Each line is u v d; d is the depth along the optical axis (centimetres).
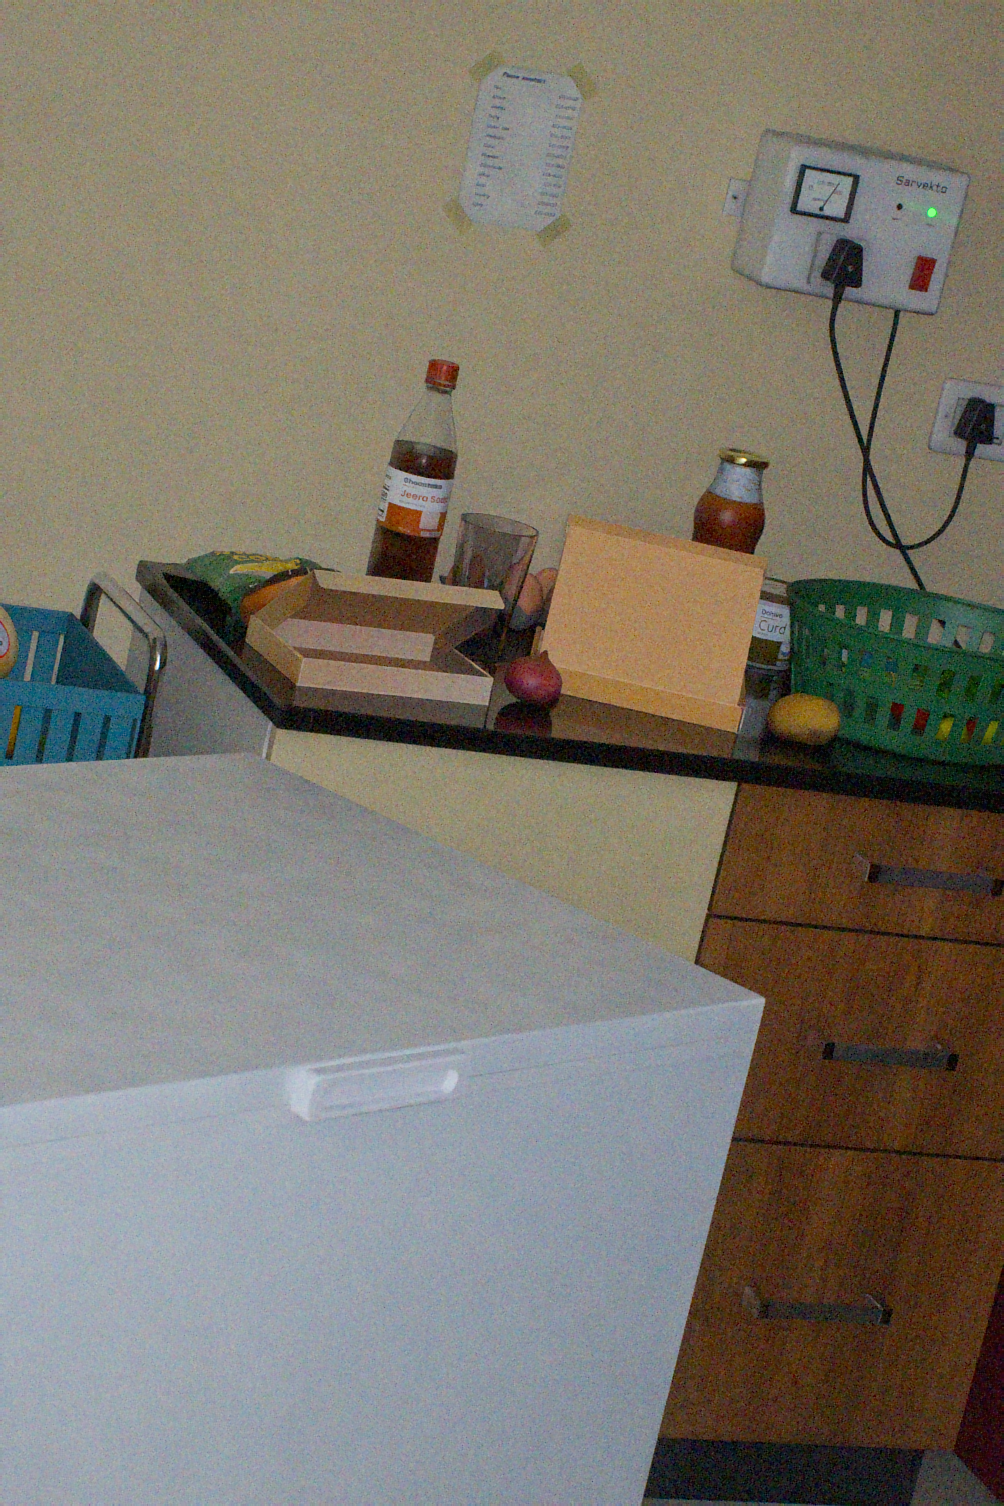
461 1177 304.3
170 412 422.1
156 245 415.8
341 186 420.7
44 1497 281.1
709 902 405.9
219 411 423.9
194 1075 279.1
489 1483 320.5
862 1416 431.5
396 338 428.2
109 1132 273.5
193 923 312.4
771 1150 416.8
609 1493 333.7
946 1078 421.5
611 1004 315.9
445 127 422.6
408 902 330.6
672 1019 317.7
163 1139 277.8
